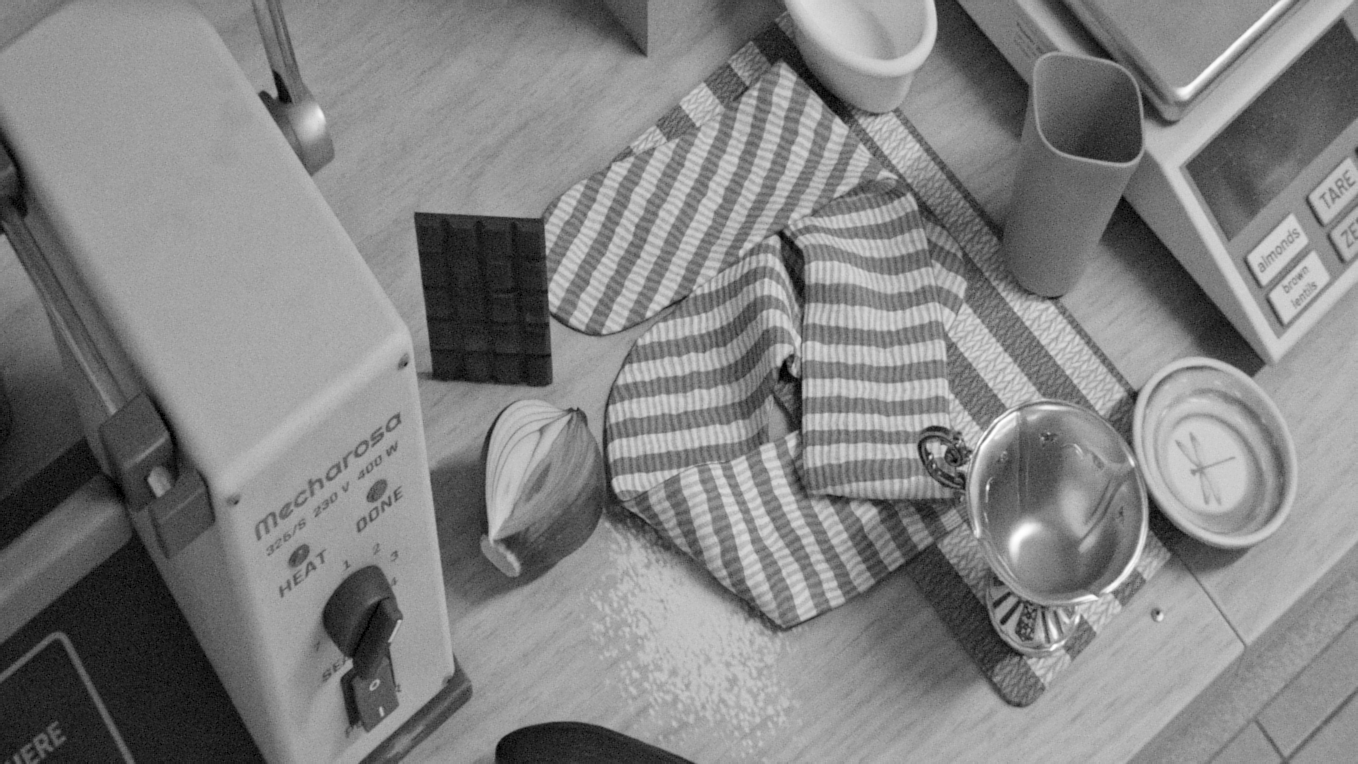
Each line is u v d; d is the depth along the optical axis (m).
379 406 0.943
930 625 1.193
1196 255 1.249
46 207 0.960
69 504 0.917
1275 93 1.269
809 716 1.169
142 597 1.163
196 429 0.910
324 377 0.921
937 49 1.359
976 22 1.336
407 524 1.016
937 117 1.337
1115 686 1.180
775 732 1.165
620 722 1.166
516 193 1.308
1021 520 1.171
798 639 1.188
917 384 1.240
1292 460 1.216
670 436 1.235
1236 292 1.236
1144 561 1.207
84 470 1.194
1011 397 1.249
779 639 1.188
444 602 1.088
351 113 1.331
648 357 1.256
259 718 1.068
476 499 1.221
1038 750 1.163
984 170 1.321
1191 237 1.246
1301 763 2.152
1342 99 1.279
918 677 1.180
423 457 0.995
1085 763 1.161
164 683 1.142
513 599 1.195
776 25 1.359
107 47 0.992
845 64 1.287
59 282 0.953
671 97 1.340
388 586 1.013
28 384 1.247
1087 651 1.188
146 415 0.913
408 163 1.316
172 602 1.162
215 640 1.085
